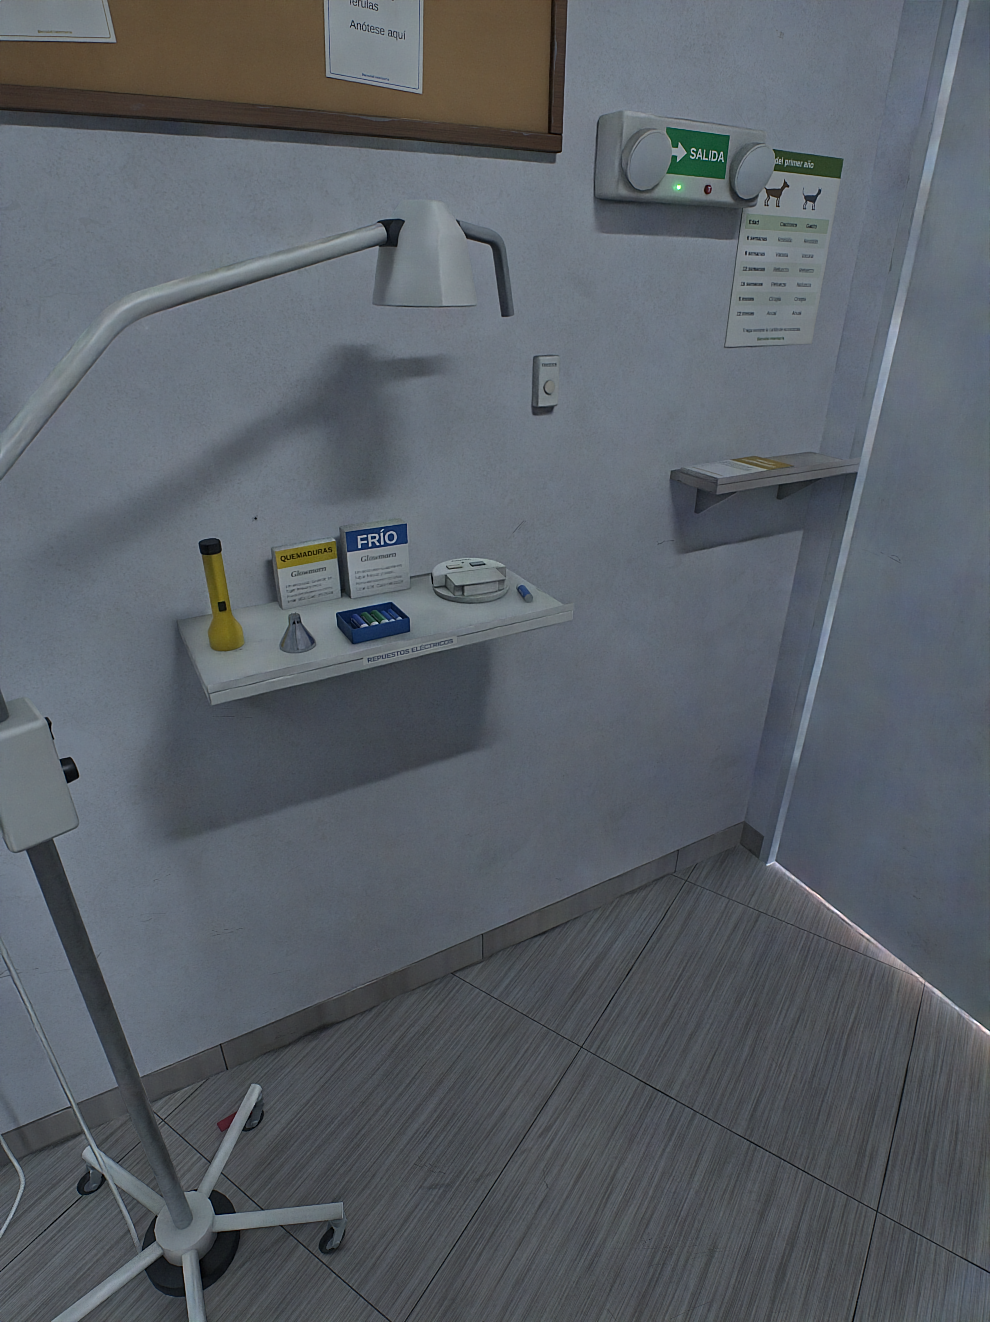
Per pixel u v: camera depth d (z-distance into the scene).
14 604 0.996
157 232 0.903
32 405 0.660
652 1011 1.681
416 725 1.419
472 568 1.223
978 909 1.586
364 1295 1.198
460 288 0.866
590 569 1.471
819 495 1.682
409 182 1.020
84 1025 1.329
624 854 1.925
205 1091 1.500
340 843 1.447
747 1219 1.304
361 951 1.599
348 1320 1.168
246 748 1.260
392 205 1.022
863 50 1.284
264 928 1.441
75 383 0.677
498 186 1.080
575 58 1.057
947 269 1.350
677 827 1.994
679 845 2.035
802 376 1.537
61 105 0.797
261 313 0.998
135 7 0.798
